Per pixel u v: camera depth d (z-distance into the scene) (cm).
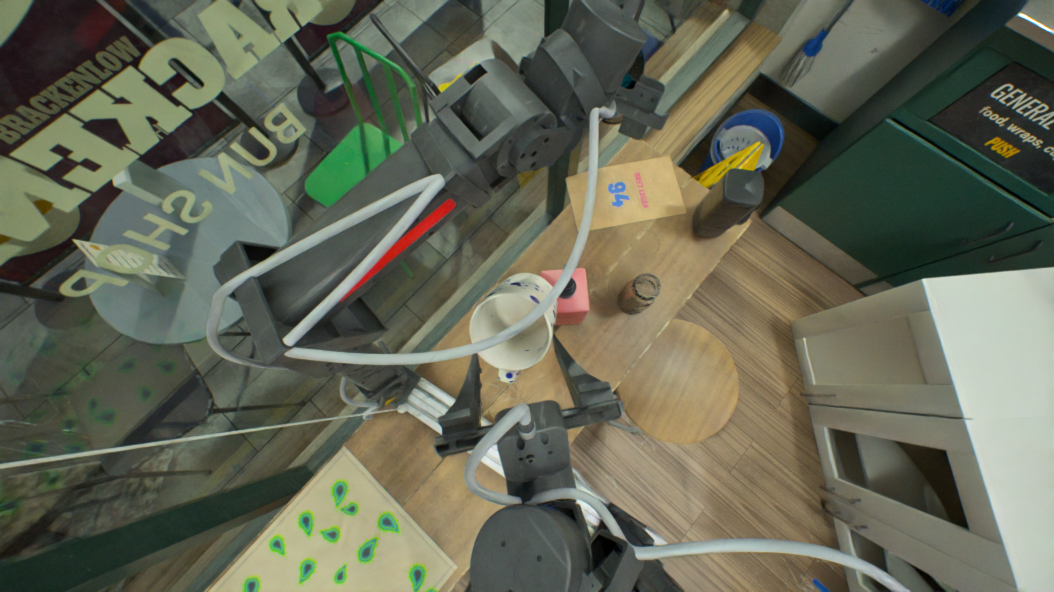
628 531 52.9
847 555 24.2
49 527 128.1
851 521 150.5
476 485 25.1
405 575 66.4
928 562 115.9
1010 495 95.1
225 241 116.2
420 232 30.2
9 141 135.7
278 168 202.4
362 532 68.0
